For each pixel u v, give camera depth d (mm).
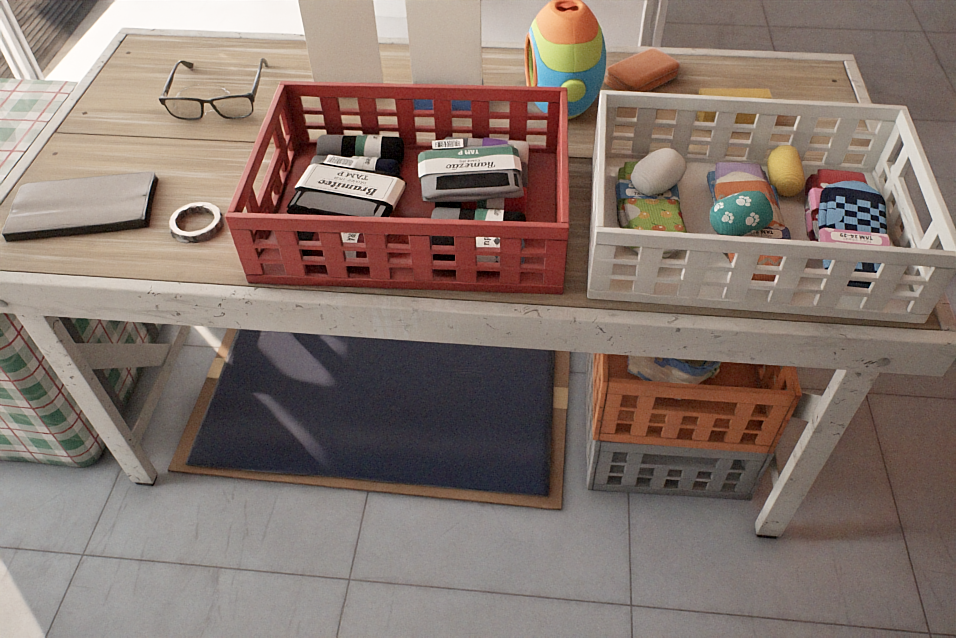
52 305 1003
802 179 1009
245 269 951
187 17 2046
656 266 890
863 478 1400
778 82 1234
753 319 917
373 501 1387
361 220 880
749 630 1231
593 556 1314
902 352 908
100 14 2522
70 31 2451
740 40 2357
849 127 1027
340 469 1412
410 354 1586
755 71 1255
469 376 1548
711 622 1240
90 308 1000
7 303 1009
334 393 1527
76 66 1902
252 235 910
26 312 1020
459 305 940
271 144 1152
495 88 1044
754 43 2345
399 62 1291
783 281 885
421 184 997
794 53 1285
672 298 925
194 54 1318
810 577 1284
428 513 1370
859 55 2292
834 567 1295
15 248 1018
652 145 1136
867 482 1394
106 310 999
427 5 1095
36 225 1024
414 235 892
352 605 1268
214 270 986
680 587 1277
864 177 1022
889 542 1321
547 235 876
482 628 1240
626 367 1360
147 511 1382
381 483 1402
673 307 932
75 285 972
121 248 1015
